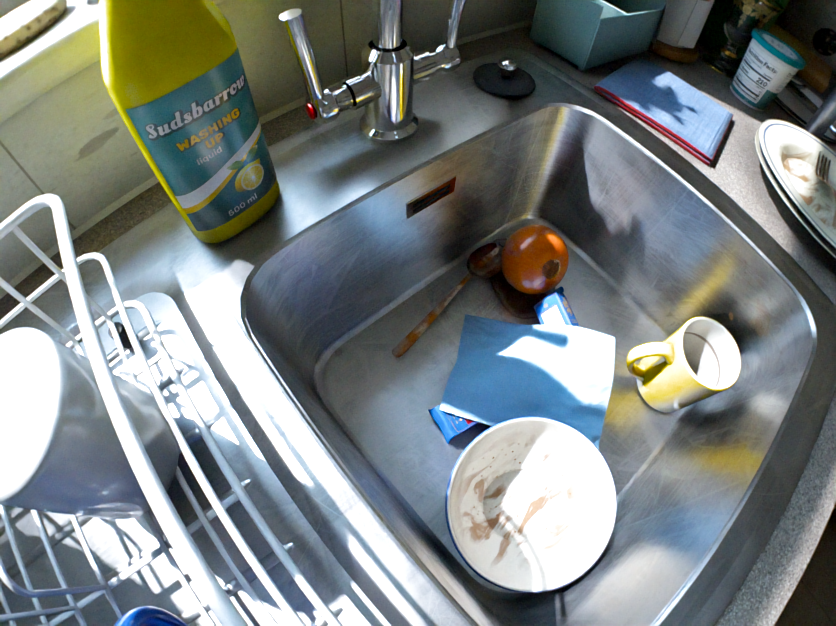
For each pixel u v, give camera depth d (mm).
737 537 198
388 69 273
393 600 188
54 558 164
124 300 266
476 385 393
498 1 409
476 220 455
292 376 314
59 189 252
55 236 276
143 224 291
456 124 351
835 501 204
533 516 356
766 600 178
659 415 409
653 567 230
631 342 448
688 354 411
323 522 206
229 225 273
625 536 299
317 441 225
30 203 150
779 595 178
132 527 199
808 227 296
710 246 347
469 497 351
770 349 322
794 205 311
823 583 855
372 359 431
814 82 517
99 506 145
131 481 158
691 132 364
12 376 117
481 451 354
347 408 407
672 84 411
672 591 192
